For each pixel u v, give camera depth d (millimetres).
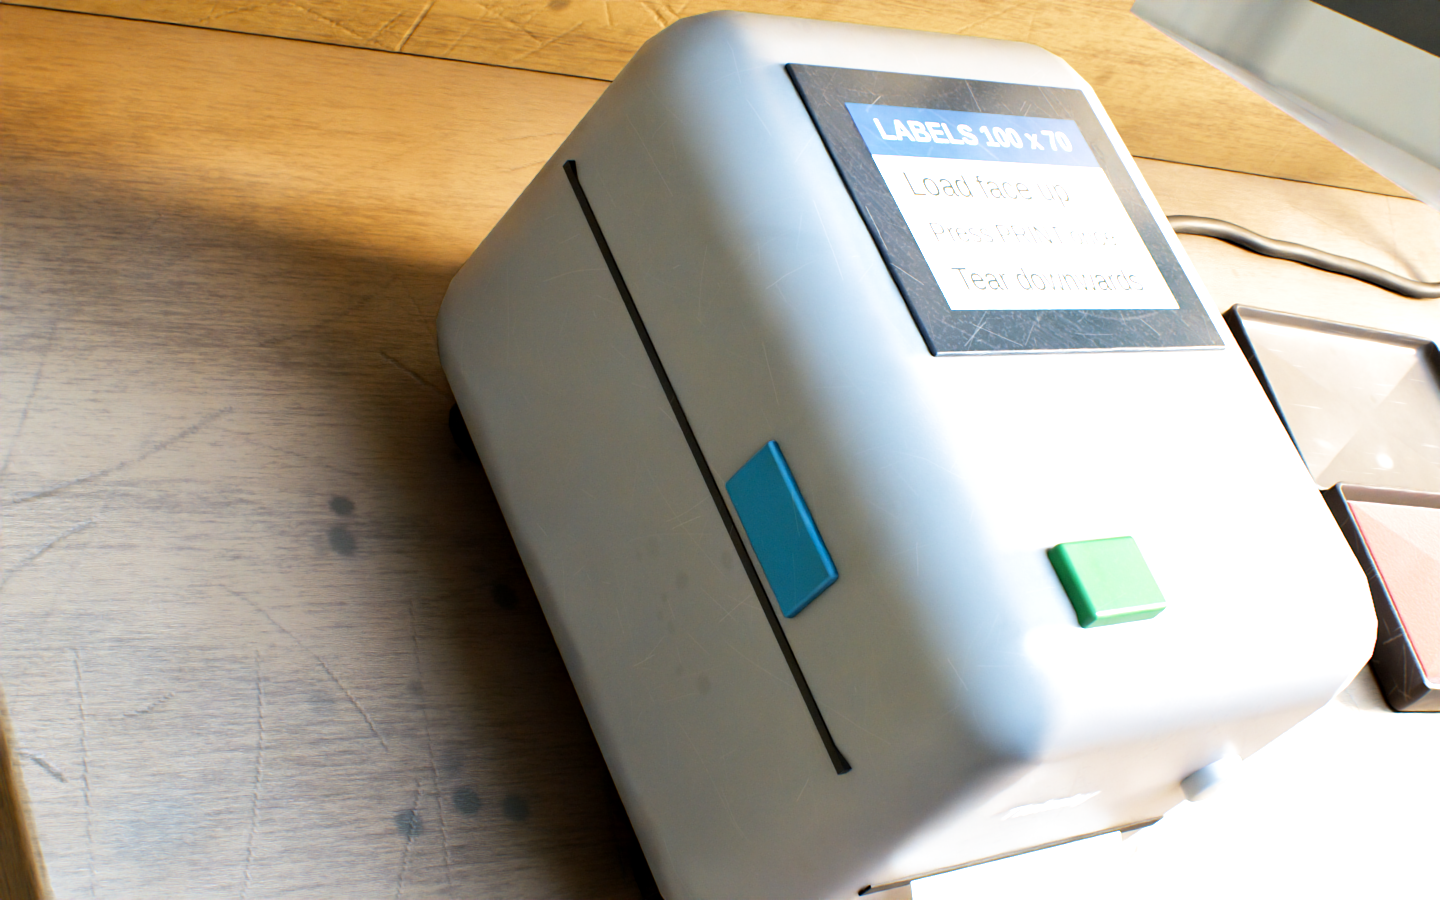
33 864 432
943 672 422
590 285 488
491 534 541
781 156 460
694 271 464
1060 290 480
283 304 544
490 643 523
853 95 478
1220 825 627
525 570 541
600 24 633
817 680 443
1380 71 73
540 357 502
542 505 503
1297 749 665
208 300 532
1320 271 826
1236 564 464
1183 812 622
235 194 555
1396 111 72
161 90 560
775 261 452
